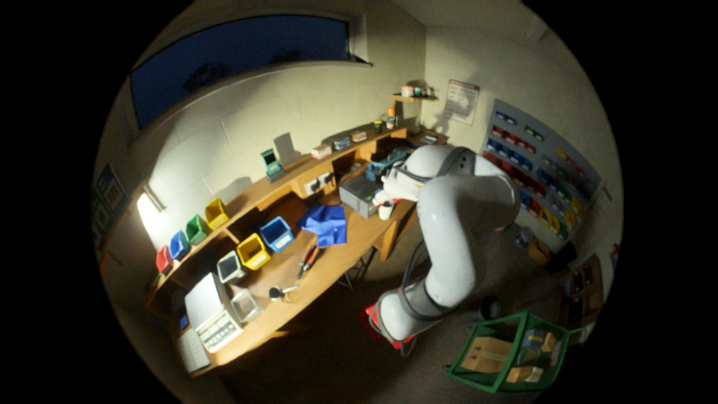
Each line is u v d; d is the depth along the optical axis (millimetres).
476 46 635
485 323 653
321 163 837
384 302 229
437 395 429
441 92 1419
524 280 1023
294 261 668
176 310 309
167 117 187
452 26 576
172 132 252
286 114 682
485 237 1615
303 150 902
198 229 508
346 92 867
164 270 276
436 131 1854
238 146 576
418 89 1146
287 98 627
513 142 981
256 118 571
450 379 535
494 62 638
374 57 800
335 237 754
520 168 1153
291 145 818
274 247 658
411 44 906
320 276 617
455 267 126
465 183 141
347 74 775
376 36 658
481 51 645
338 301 1268
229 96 397
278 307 503
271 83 510
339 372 750
